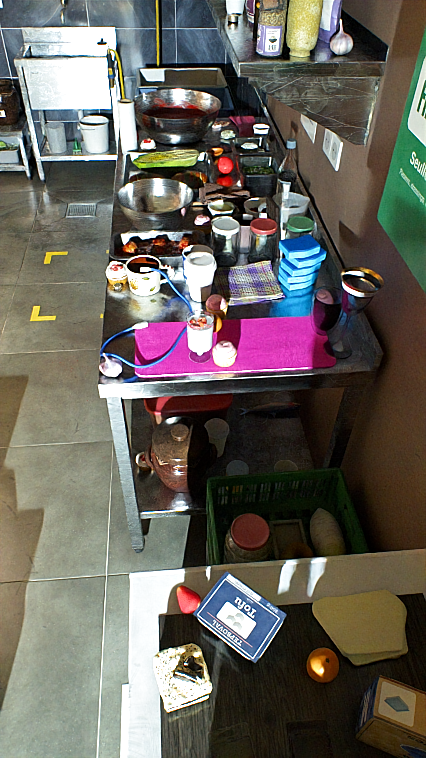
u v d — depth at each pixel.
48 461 2.192
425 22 1.062
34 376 2.542
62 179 4.064
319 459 2.002
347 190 1.553
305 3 1.175
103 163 4.286
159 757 0.770
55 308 2.922
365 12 1.356
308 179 1.954
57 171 4.163
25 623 1.732
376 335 1.393
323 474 1.574
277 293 1.550
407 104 0.861
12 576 1.843
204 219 1.773
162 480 1.805
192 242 1.688
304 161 1.995
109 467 2.176
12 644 1.685
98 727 1.532
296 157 2.108
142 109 2.437
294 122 2.110
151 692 0.830
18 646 1.682
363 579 0.966
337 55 1.274
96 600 1.789
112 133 4.240
